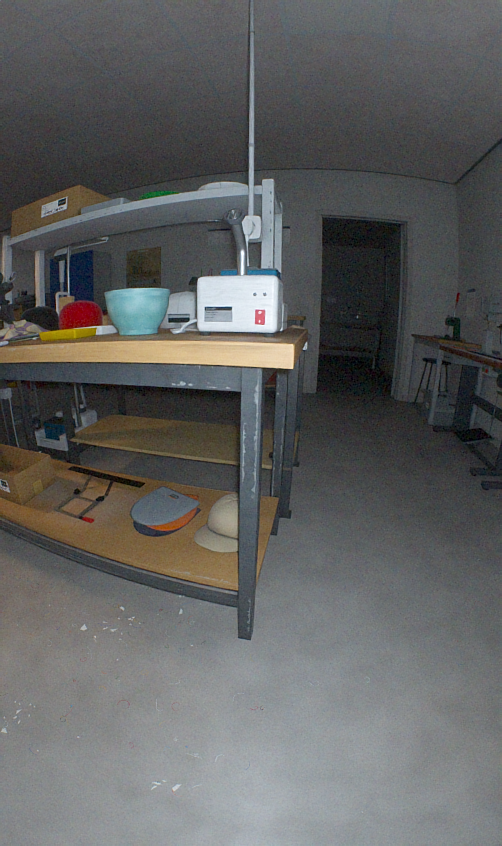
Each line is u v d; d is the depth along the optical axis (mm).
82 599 920
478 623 756
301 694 640
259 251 3450
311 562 1159
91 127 1889
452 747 392
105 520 1069
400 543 1227
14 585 911
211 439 1681
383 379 4167
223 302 626
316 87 1499
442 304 3124
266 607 951
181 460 2022
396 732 484
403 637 779
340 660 735
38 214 994
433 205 2788
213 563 898
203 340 537
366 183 2908
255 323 616
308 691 647
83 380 688
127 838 228
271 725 555
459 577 981
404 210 2904
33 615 807
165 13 762
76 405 1943
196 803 345
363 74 1252
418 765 376
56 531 975
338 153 2527
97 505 1155
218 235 3488
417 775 350
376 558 1153
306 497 1620
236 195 832
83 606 891
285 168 3035
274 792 376
